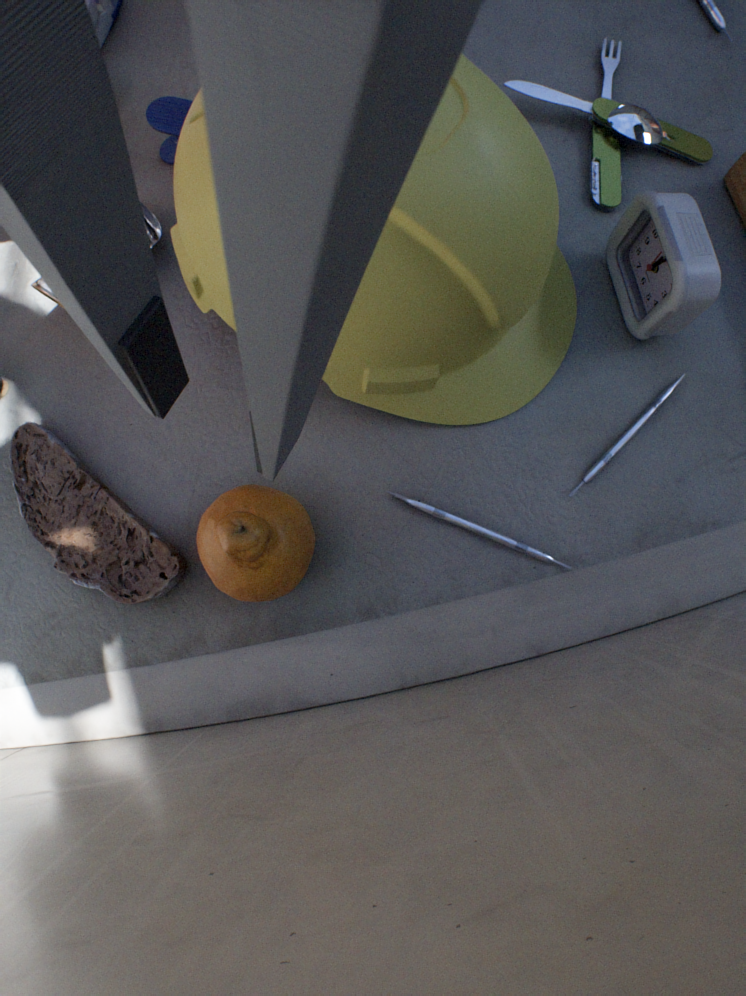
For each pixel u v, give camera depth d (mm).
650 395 328
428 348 267
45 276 57
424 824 150
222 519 264
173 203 360
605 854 108
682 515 321
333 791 192
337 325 62
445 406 323
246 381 60
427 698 296
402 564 332
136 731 338
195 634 338
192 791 216
